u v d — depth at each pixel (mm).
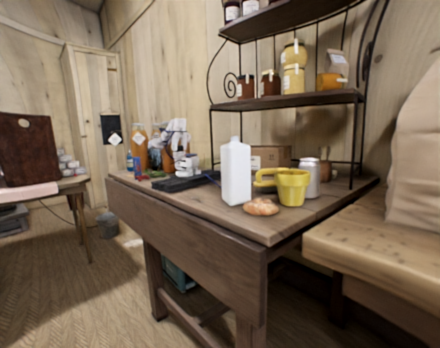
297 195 667
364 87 1003
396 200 502
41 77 3142
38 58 3117
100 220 2195
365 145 1039
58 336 1191
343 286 467
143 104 2767
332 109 1128
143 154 1367
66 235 2344
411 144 465
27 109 3090
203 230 650
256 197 786
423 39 884
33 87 3105
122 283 1560
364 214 568
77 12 3328
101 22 3479
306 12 963
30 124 1315
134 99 2951
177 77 2122
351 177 815
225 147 698
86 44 3413
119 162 3311
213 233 615
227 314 1260
